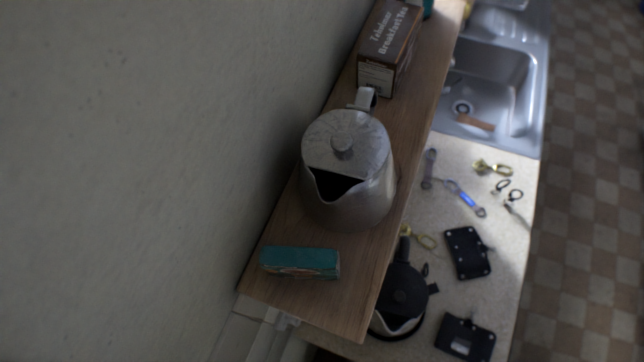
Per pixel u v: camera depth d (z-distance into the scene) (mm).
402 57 481
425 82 548
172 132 236
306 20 388
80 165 173
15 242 147
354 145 359
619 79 2226
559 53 2371
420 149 492
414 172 477
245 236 411
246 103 319
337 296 409
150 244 248
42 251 163
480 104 1316
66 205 171
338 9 476
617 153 1965
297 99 436
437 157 1036
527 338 1563
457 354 783
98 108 173
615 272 1652
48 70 140
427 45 586
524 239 899
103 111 177
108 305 221
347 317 397
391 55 477
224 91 280
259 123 357
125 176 206
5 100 126
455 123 1087
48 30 134
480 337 793
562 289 1648
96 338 217
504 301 832
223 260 374
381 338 803
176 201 264
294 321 667
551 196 1882
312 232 449
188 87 237
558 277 1677
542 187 1912
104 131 181
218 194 321
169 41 206
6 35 117
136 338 261
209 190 304
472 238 898
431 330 819
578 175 1924
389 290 660
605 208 1816
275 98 374
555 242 1761
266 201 441
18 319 155
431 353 795
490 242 904
